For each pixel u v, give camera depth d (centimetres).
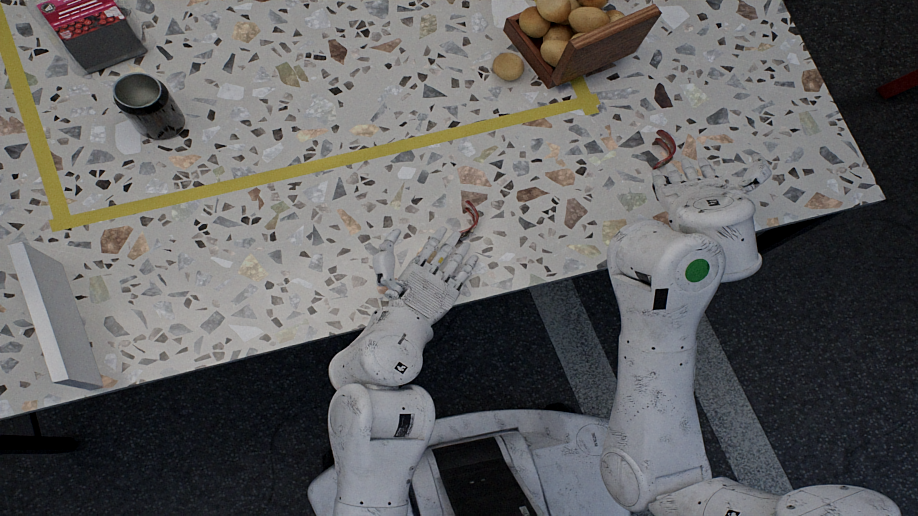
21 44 131.3
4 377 118.7
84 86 130.2
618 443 102.8
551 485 159.8
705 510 92.1
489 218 128.3
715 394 203.9
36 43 131.5
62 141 127.8
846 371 207.2
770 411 203.7
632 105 134.3
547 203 129.4
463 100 133.0
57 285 117.1
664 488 100.9
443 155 130.5
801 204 131.4
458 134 131.5
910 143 223.4
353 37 134.7
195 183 127.2
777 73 136.9
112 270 123.2
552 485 159.8
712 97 135.3
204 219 125.9
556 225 128.5
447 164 130.2
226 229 125.7
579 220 128.9
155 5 134.2
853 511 78.9
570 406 188.8
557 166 131.0
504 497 137.4
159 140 128.7
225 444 195.1
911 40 231.0
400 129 131.2
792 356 207.4
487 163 130.5
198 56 132.5
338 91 132.3
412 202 128.3
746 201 95.2
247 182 127.7
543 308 207.1
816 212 131.2
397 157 130.0
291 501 192.7
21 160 126.7
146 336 121.0
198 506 191.5
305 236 126.0
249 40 133.6
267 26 134.4
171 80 131.2
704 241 91.5
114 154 127.7
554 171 130.8
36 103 129.1
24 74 130.1
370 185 128.6
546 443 162.9
